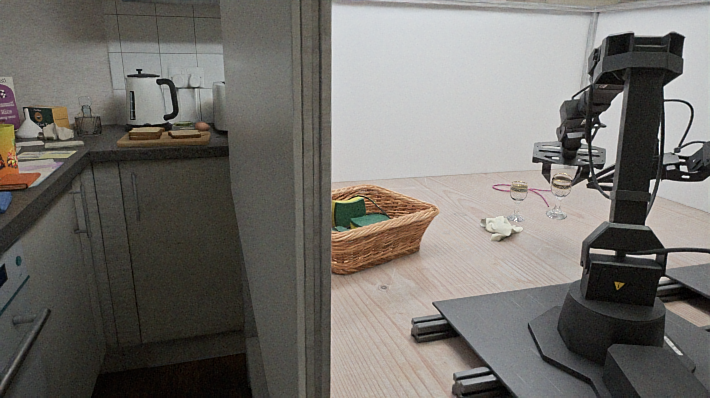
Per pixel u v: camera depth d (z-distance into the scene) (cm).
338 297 91.1
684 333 74.7
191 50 209.2
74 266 145.6
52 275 125.8
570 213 141.6
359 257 100.2
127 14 198.3
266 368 66.0
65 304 134.6
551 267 105.5
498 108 181.0
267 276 55.2
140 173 163.9
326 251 34.1
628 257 67.5
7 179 115.0
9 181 113.4
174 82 207.5
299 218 32.8
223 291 185.0
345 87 162.0
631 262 65.9
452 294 93.0
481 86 176.3
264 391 145.0
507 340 72.0
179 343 192.8
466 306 81.5
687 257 112.1
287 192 35.3
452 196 156.2
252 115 60.0
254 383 148.4
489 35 171.5
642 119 64.0
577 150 104.3
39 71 195.7
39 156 145.7
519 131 186.5
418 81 168.8
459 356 74.1
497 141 185.0
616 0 226.6
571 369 64.4
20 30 190.0
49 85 198.2
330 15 29.6
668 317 79.2
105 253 168.2
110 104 206.7
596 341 65.1
